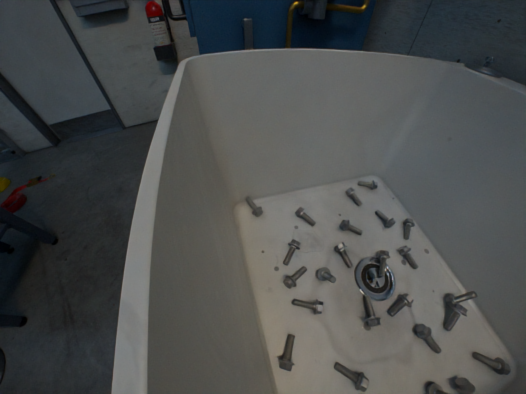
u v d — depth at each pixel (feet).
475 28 0.846
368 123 1.136
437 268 1.045
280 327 0.895
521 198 0.645
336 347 0.818
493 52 0.803
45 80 4.056
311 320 0.912
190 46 4.485
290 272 1.092
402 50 1.377
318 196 1.467
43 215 3.419
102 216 3.428
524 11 0.621
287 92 0.867
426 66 0.888
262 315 0.937
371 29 1.609
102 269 2.726
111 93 4.769
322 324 0.896
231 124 0.929
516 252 0.676
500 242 0.742
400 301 0.903
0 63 3.374
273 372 0.759
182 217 0.261
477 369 0.673
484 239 0.817
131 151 4.852
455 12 0.913
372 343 0.815
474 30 0.854
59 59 3.839
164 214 0.201
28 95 4.144
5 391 1.541
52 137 5.150
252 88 0.813
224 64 0.703
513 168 0.662
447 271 1.025
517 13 0.648
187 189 0.323
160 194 0.203
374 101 1.012
